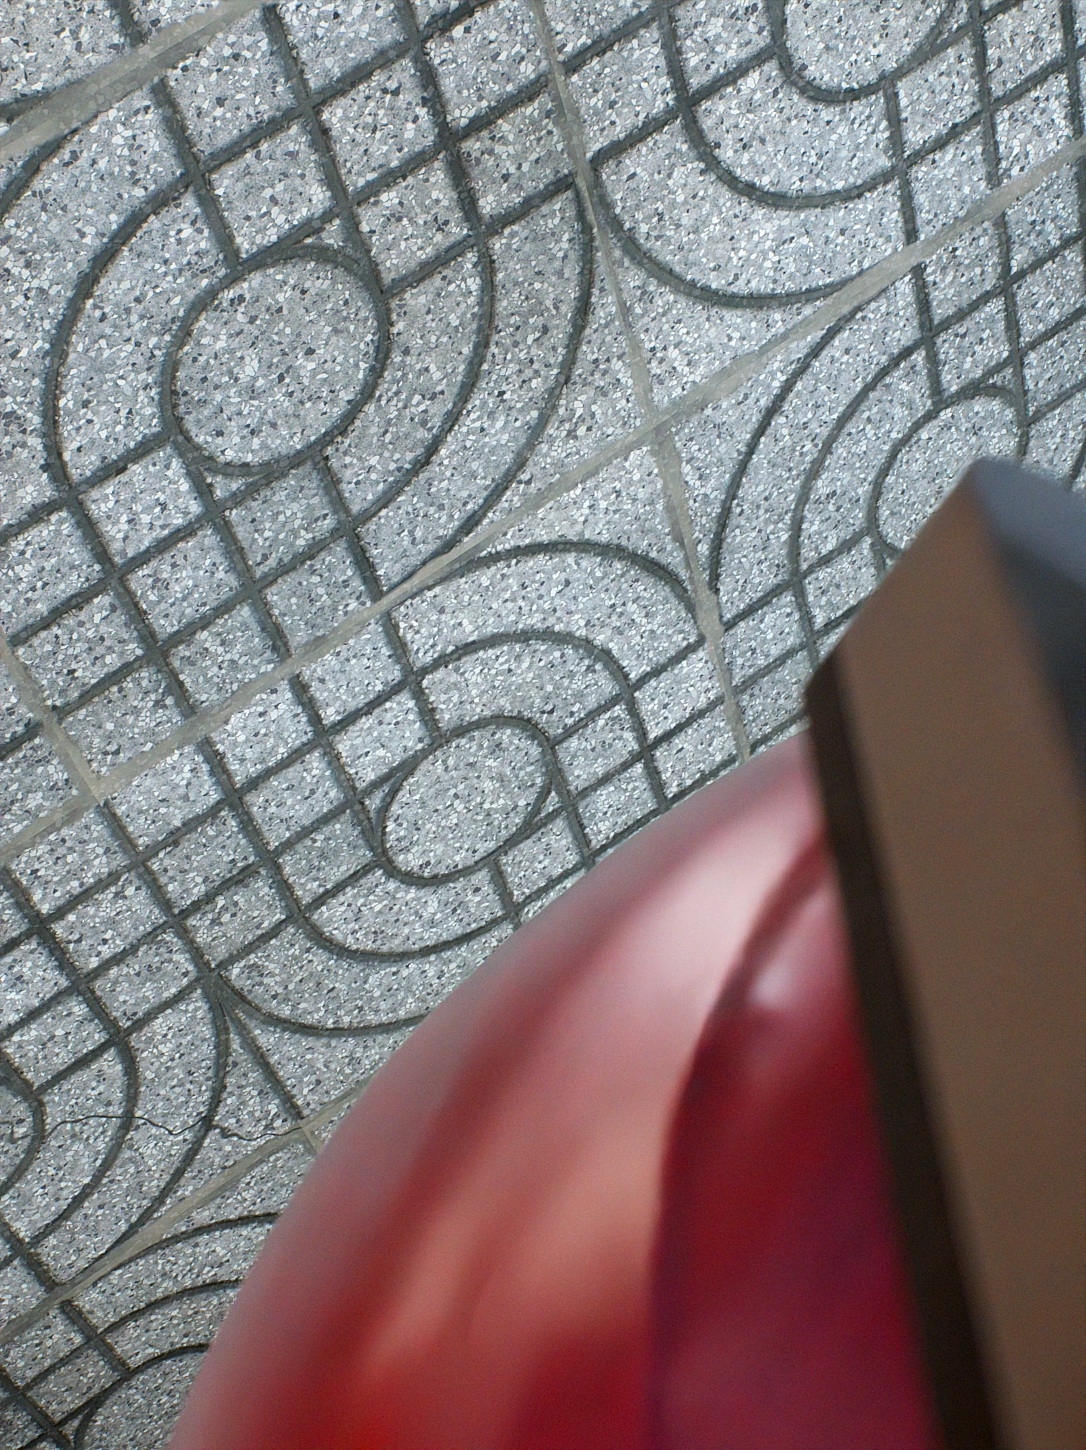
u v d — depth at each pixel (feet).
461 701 5.175
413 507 4.764
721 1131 0.221
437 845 5.417
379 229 4.318
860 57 4.690
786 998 0.233
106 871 4.907
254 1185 5.803
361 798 5.188
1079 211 5.305
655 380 4.914
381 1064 5.788
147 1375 6.034
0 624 4.389
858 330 5.151
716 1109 0.224
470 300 4.528
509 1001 0.265
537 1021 0.254
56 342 4.096
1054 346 5.537
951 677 0.167
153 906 5.042
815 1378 0.199
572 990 0.255
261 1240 5.952
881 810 0.167
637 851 0.284
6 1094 5.143
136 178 3.990
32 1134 5.264
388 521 4.750
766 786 0.277
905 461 5.496
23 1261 5.506
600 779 5.589
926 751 0.165
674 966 0.246
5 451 4.172
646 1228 0.216
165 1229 5.719
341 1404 0.224
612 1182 0.222
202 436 4.381
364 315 4.415
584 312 4.700
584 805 5.614
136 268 4.094
